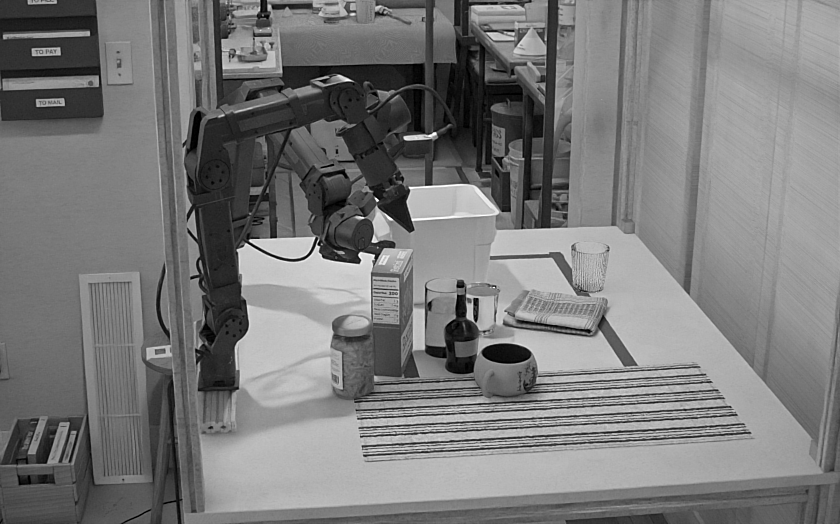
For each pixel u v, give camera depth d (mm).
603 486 1875
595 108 3538
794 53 2447
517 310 2479
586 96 3526
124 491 3630
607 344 2370
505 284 2665
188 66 3373
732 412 2097
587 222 3651
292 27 6579
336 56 6630
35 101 3331
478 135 6721
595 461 1947
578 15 3551
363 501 1835
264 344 2368
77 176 3455
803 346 2460
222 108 2023
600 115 3547
